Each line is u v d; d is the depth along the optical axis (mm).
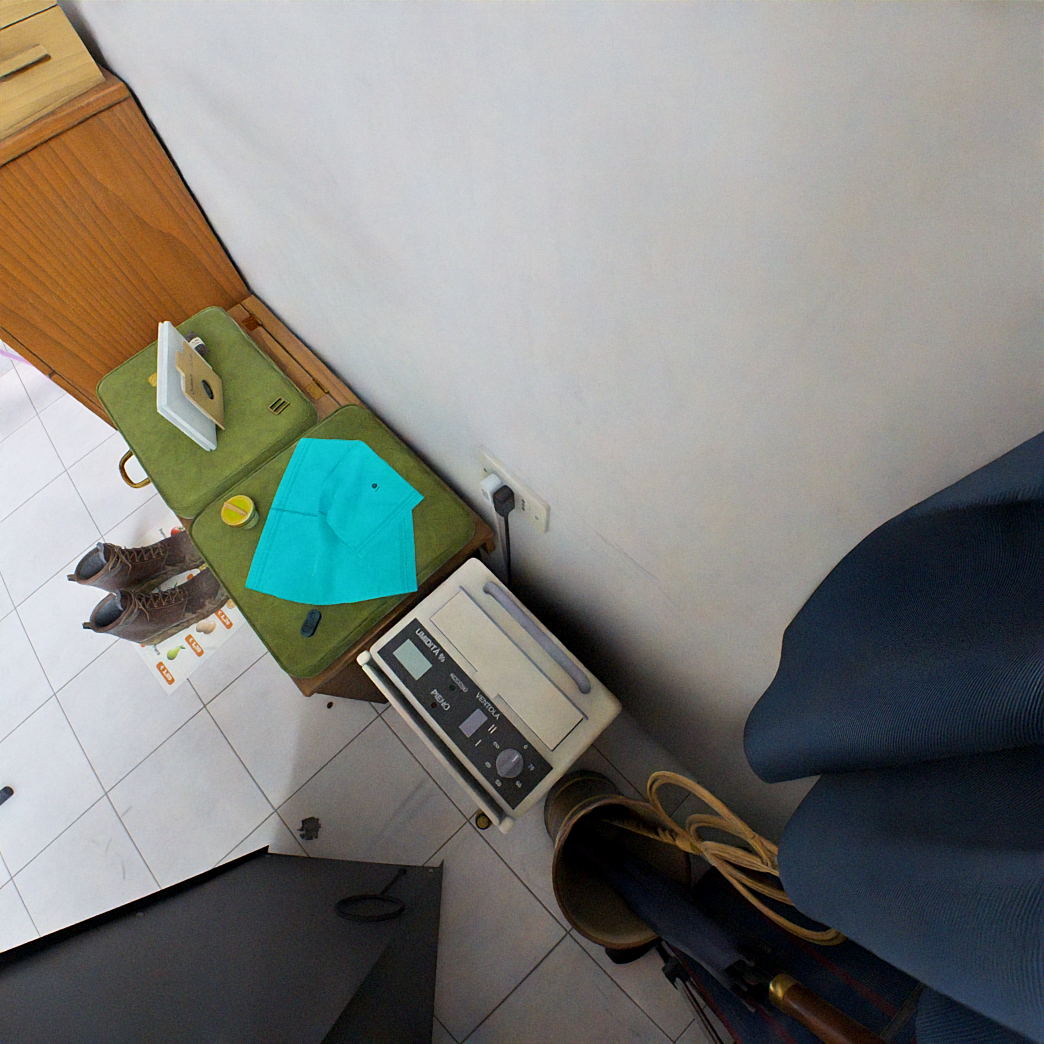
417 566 742
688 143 167
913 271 141
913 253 138
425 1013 773
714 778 895
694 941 444
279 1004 426
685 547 384
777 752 244
